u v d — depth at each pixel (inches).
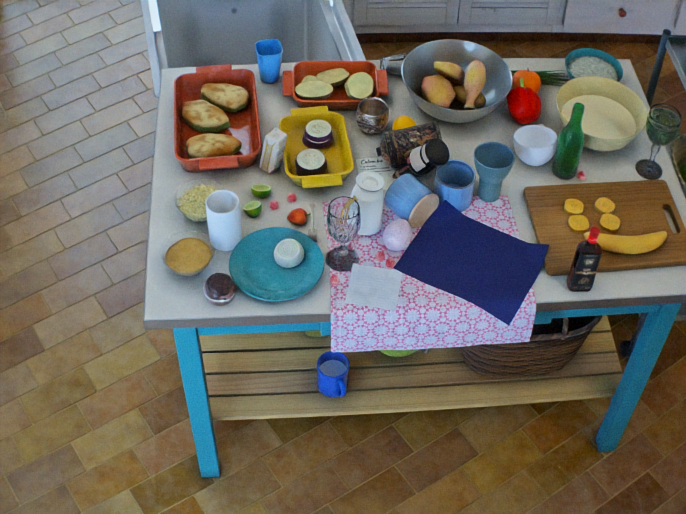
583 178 93.79
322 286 85.38
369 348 85.94
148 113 143.63
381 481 107.89
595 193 91.93
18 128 141.55
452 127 97.97
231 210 87.20
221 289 82.71
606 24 152.86
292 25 136.92
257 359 106.86
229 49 137.45
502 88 98.24
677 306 90.19
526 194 91.61
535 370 104.81
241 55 138.75
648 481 107.89
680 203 92.45
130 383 114.97
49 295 122.64
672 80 151.61
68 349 117.65
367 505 106.02
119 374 115.69
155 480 107.18
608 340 109.18
